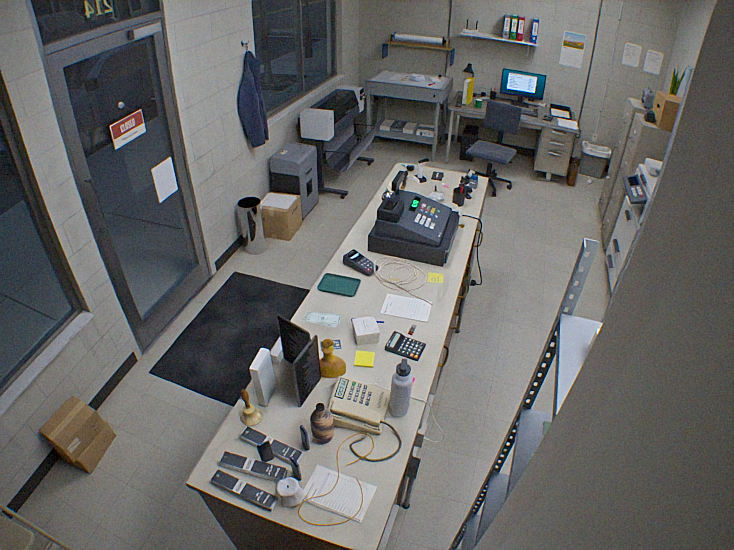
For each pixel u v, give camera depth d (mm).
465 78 5519
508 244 4184
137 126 2532
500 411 2754
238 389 2860
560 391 810
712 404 188
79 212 2263
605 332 422
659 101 3272
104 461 2374
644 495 232
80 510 2103
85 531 2010
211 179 3439
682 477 195
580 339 915
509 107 4654
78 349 2440
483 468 2446
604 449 333
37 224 2072
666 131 3243
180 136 2956
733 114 211
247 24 3302
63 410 2273
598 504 304
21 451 2052
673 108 3133
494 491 1386
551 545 381
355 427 1569
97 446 2347
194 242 3422
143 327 3027
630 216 3327
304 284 3697
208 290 3621
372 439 1552
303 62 4483
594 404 398
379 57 5710
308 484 1417
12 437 1987
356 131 6118
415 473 1969
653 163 3207
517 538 532
